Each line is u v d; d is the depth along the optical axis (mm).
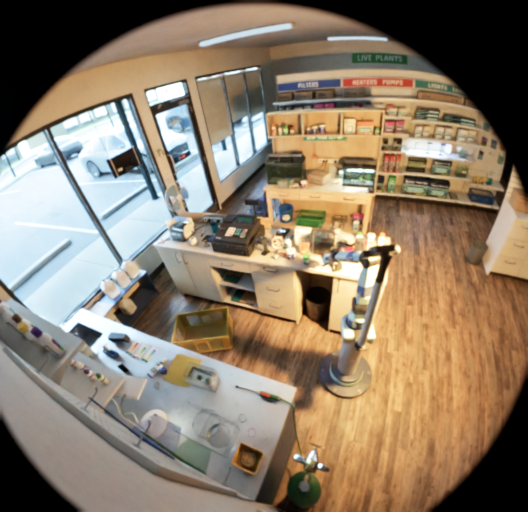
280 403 1347
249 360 2561
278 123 3324
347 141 3137
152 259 3710
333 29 2938
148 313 3274
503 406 1767
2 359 443
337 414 2058
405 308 2714
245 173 5764
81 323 2047
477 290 2706
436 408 1929
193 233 2795
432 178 4021
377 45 4594
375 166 2897
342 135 2958
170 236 2842
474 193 3987
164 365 1629
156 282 3720
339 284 2099
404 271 3117
